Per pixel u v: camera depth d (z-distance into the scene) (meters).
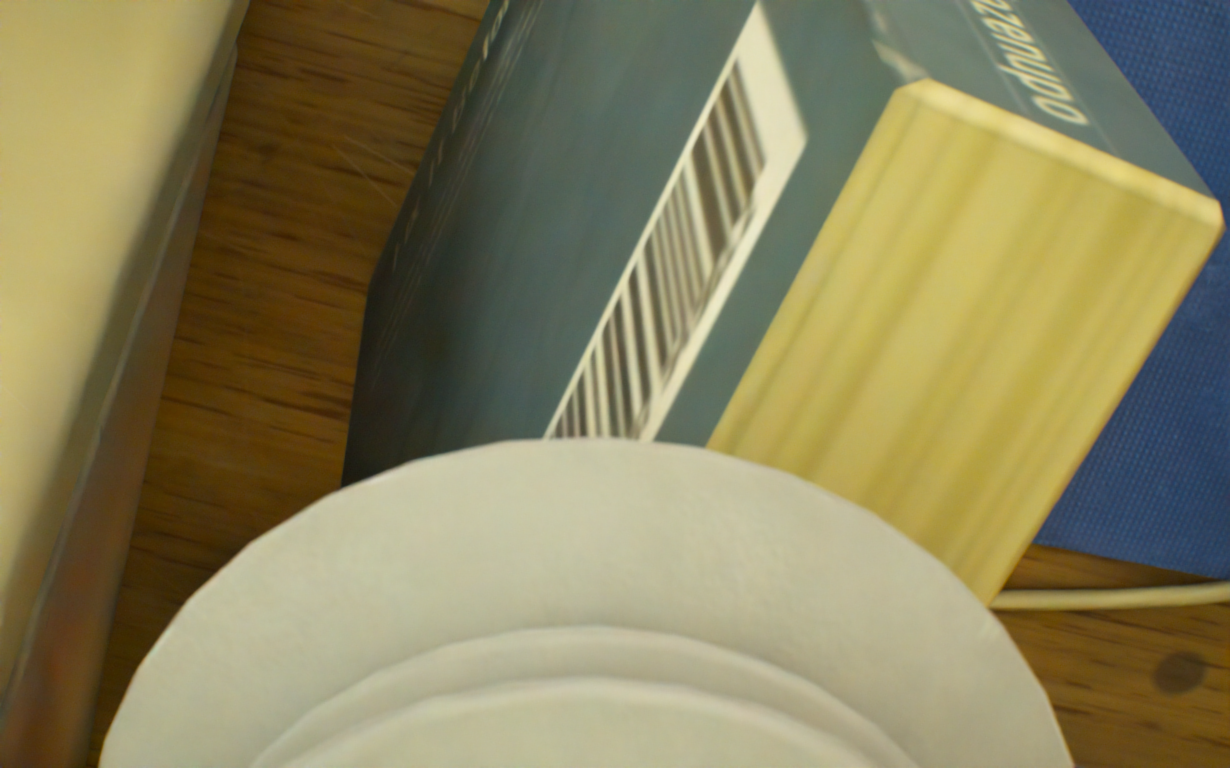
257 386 0.309
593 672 0.076
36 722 0.177
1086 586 0.333
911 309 0.104
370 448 0.236
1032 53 0.113
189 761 0.084
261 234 0.296
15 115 0.175
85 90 0.184
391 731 0.071
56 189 0.165
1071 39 0.121
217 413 0.311
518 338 0.171
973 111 0.099
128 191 0.171
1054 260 0.103
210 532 0.322
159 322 0.236
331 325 0.304
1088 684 0.344
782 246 0.108
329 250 0.298
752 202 0.117
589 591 0.080
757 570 0.081
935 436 0.108
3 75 0.182
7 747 0.149
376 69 0.284
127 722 0.085
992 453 0.108
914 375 0.106
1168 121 0.287
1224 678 0.345
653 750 0.070
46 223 0.160
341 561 0.082
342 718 0.077
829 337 0.104
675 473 0.081
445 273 0.226
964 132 0.099
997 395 0.107
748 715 0.070
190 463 0.316
